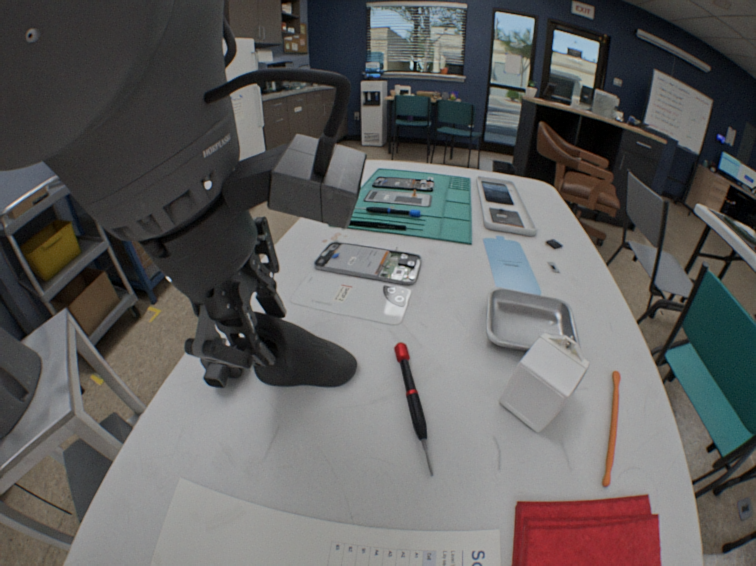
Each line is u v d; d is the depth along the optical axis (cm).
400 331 34.8
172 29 6.0
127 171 8.8
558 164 169.1
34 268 79.3
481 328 35.1
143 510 16.4
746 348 29.4
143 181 9.5
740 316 30.9
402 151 380.7
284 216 224.7
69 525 46.5
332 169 13.5
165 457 20.9
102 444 35.2
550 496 19.5
